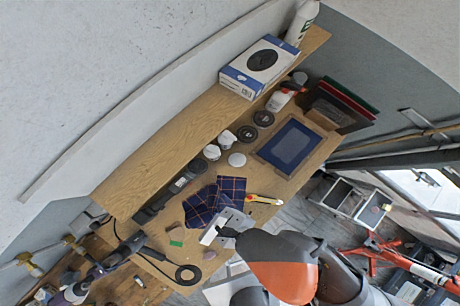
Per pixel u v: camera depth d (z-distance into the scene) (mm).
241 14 342
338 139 820
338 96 647
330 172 1601
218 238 455
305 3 353
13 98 162
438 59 413
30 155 233
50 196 301
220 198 674
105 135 305
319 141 804
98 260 734
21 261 362
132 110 311
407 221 1413
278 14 401
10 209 269
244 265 1535
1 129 174
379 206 1195
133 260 697
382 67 551
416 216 1225
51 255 571
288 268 284
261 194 765
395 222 1638
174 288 684
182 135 453
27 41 134
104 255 739
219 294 689
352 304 256
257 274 315
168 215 736
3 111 162
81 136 293
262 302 610
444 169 669
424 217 1153
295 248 314
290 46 442
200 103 469
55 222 433
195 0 234
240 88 439
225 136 585
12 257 372
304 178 783
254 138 748
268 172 782
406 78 526
